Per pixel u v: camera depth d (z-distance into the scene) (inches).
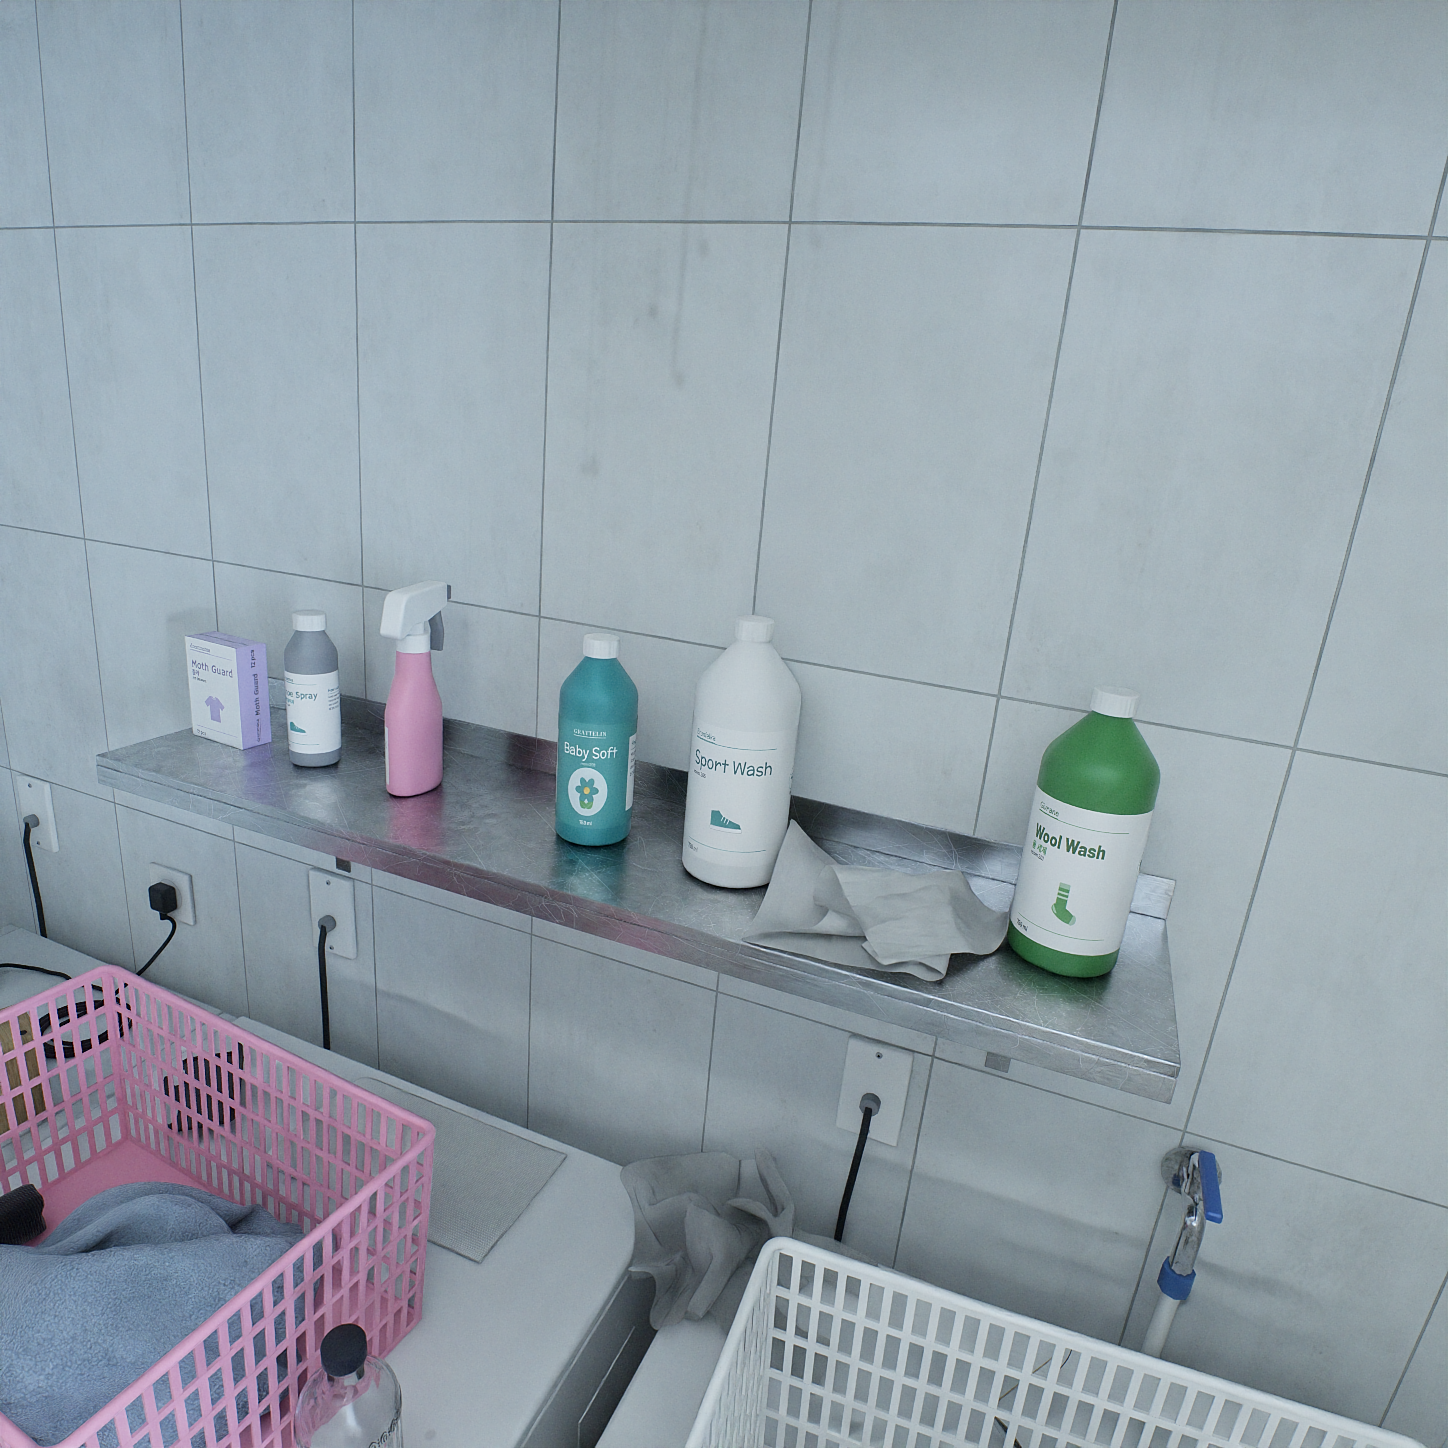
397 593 36.49
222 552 47.13
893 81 30.62
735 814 32.28
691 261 34.63
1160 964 30.75
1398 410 27.73
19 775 58.02
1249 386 29.04
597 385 37.26
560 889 32.24
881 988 28.44
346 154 38.90
